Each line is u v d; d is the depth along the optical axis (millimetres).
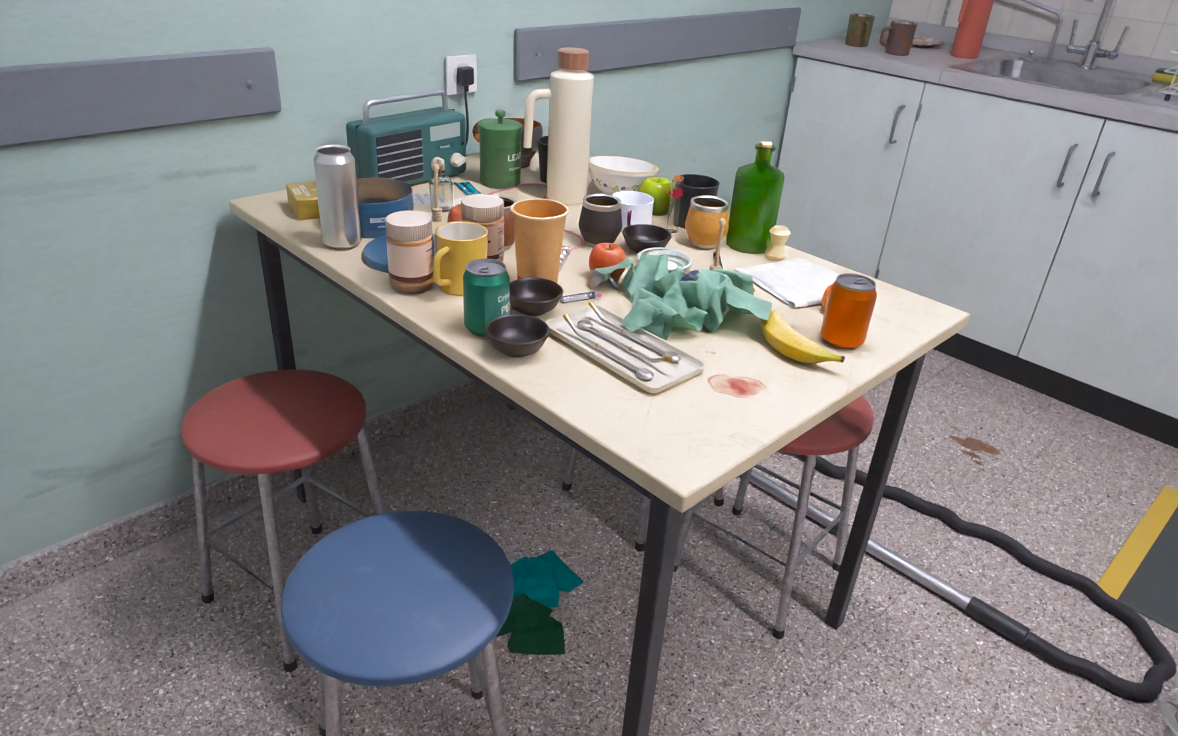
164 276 1600
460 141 1768
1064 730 1521
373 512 1933
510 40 1943
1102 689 1608
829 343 1210
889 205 2684
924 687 1588
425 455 2135
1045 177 2319
